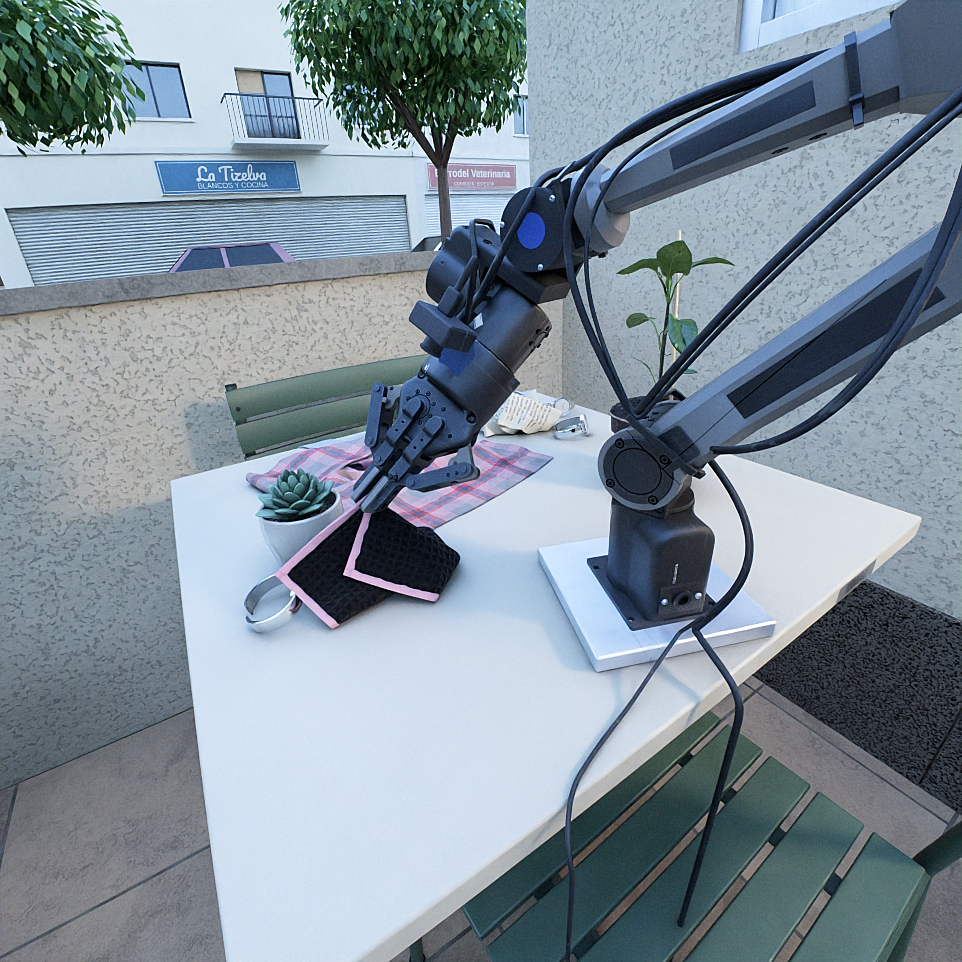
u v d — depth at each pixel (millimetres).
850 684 1018
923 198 719
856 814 915
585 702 336
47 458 918
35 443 900
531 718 328
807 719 1109
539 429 808
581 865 500
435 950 777
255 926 229
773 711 1135
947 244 177
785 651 1133
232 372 1045
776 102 239
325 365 1148
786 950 742
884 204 762
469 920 465
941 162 689
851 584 441
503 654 381
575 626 394
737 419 304
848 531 499
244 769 305
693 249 1064
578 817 544
